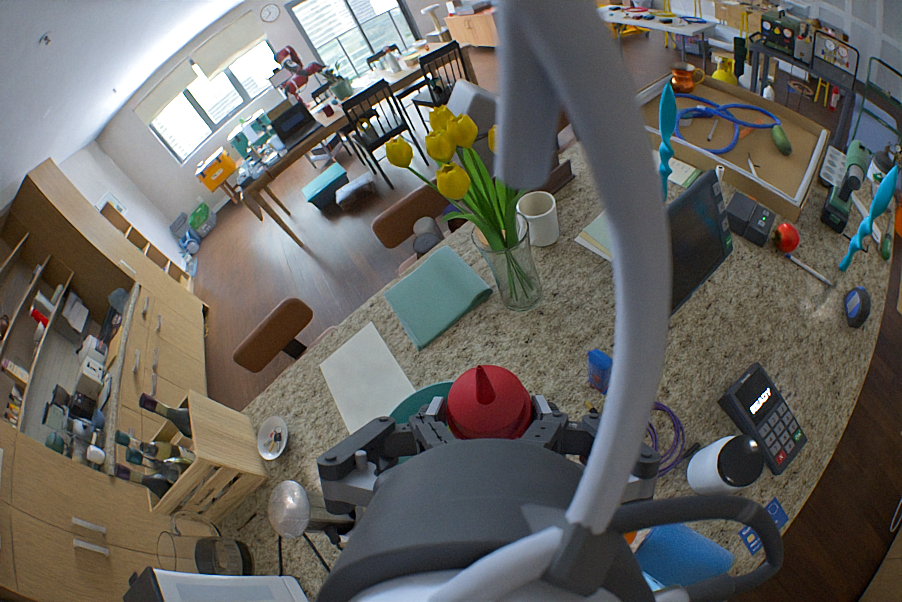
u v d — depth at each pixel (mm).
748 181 600
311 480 608
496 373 209
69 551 380
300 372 777
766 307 490
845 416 320
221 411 655
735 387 397
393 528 53
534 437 131
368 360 729
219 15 2658
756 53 1279
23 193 840
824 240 488
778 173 618
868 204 457
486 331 674
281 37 3557
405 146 425
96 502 696
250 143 2307
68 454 775
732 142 697
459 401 199
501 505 56
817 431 340
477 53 4398
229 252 3416
